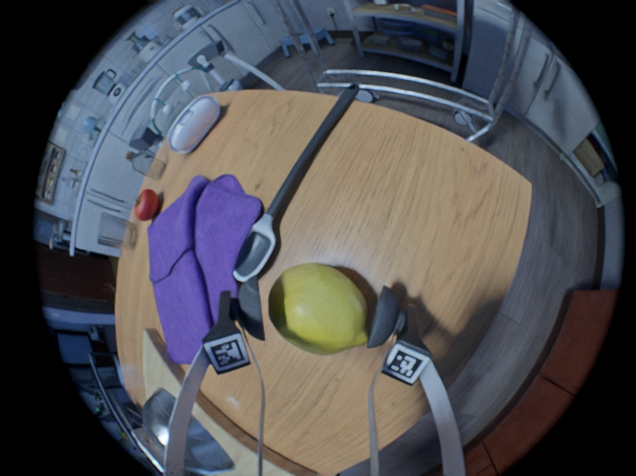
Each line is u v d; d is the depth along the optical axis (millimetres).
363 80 950
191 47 592
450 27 412
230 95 267
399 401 123
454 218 143
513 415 257
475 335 119
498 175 135
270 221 170
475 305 125
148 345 184
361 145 177
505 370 476
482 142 705
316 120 197
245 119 232
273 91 232
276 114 217
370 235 160
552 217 523
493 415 401
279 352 160
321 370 147
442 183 151
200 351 61
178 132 209
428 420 530
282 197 172
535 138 591
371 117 180
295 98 215
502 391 440
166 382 163
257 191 198
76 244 437
